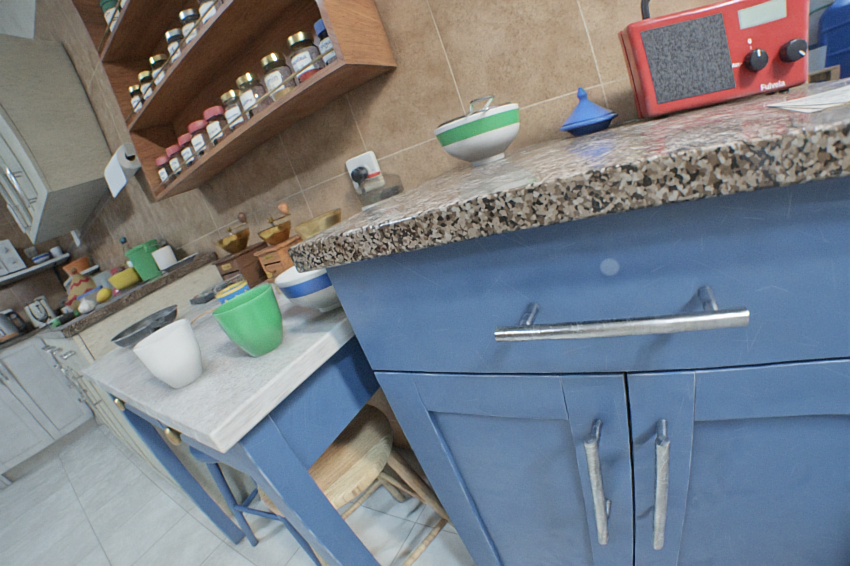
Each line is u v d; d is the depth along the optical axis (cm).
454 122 48.2
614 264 24.8
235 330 42.1
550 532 44.5
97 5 83.9
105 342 92.3
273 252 84.9
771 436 24.9
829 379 20.3
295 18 70.1
